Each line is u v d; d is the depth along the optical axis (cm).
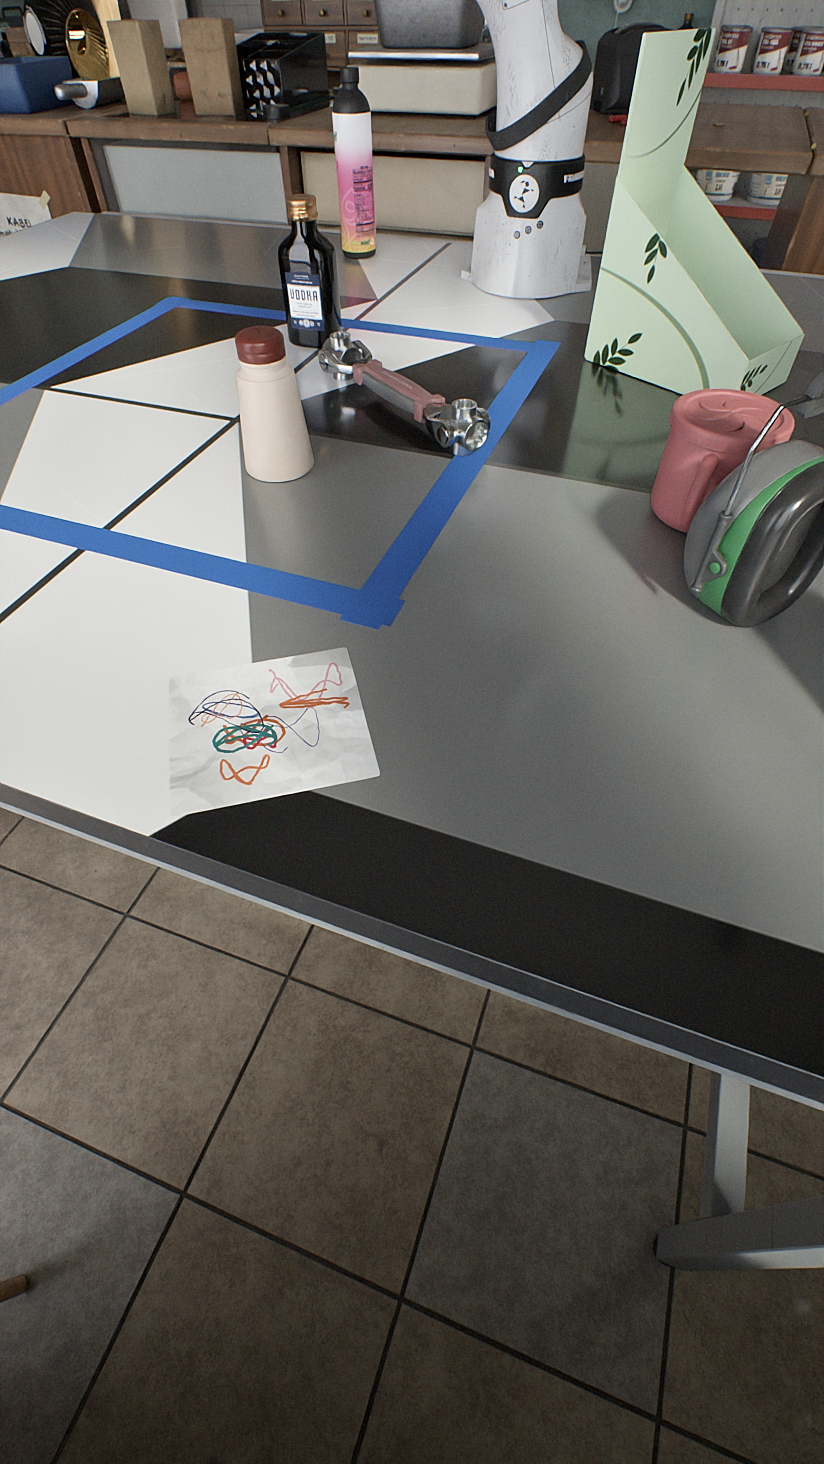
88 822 36.0
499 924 30.8
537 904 31.4
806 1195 91.4
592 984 28.9
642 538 51.0
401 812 34.9
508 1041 105.3
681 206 68.0
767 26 231.9
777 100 244.4
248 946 116.0
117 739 38.4
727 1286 85.2
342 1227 89.9
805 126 126.3
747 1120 78.6
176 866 36.0
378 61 139.1
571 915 31.0
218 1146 96.3
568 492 55.5
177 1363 81.1
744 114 136.8
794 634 43.6
